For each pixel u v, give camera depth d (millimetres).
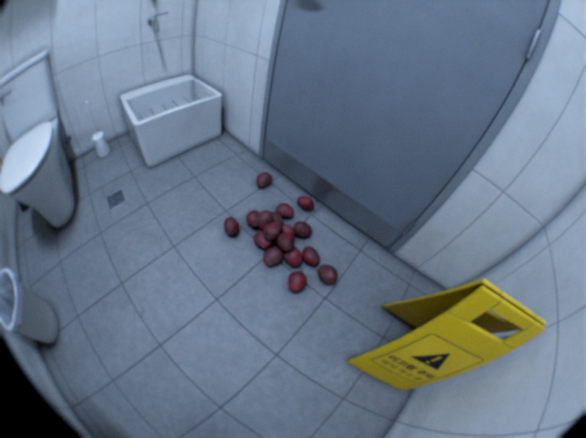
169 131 989
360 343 651
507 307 273
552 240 415
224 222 855
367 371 548
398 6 513
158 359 404
